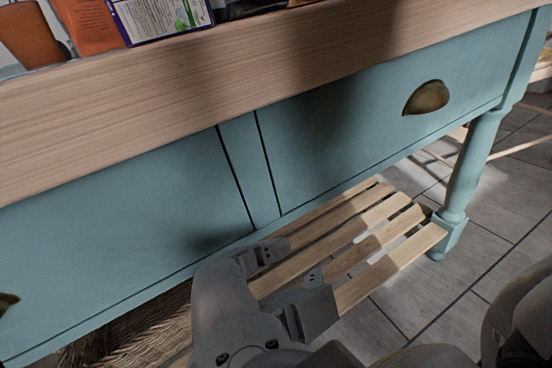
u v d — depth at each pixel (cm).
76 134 14.6
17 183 14.3
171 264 27.3
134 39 20.9
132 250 24.0
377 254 97.0
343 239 82.1
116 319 72.7
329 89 26.6
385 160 38.5
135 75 14.7
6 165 13.6
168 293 78.0
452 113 42.0
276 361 6.5
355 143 32.9
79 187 19.1
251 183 27.4
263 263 23.0
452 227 74.0
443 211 75.8
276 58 18.5
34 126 13.5
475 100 43.9
